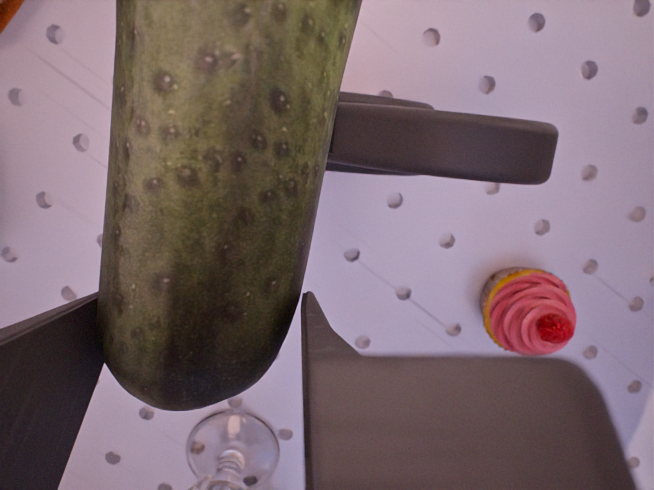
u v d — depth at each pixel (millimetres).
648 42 357
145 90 105
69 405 125
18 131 361
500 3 348
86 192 372
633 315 405
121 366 125
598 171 377
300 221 124
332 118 124
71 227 378
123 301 120
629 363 415
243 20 101
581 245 391
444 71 358
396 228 384
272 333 131
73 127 361
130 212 113
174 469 429
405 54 355
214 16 99
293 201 120
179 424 419
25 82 353
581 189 380
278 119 110
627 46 357
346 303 397
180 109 105
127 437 421
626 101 366
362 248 387
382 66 356
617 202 383
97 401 412
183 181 110
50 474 118
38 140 363
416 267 392
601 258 394
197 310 120
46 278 387
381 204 379
